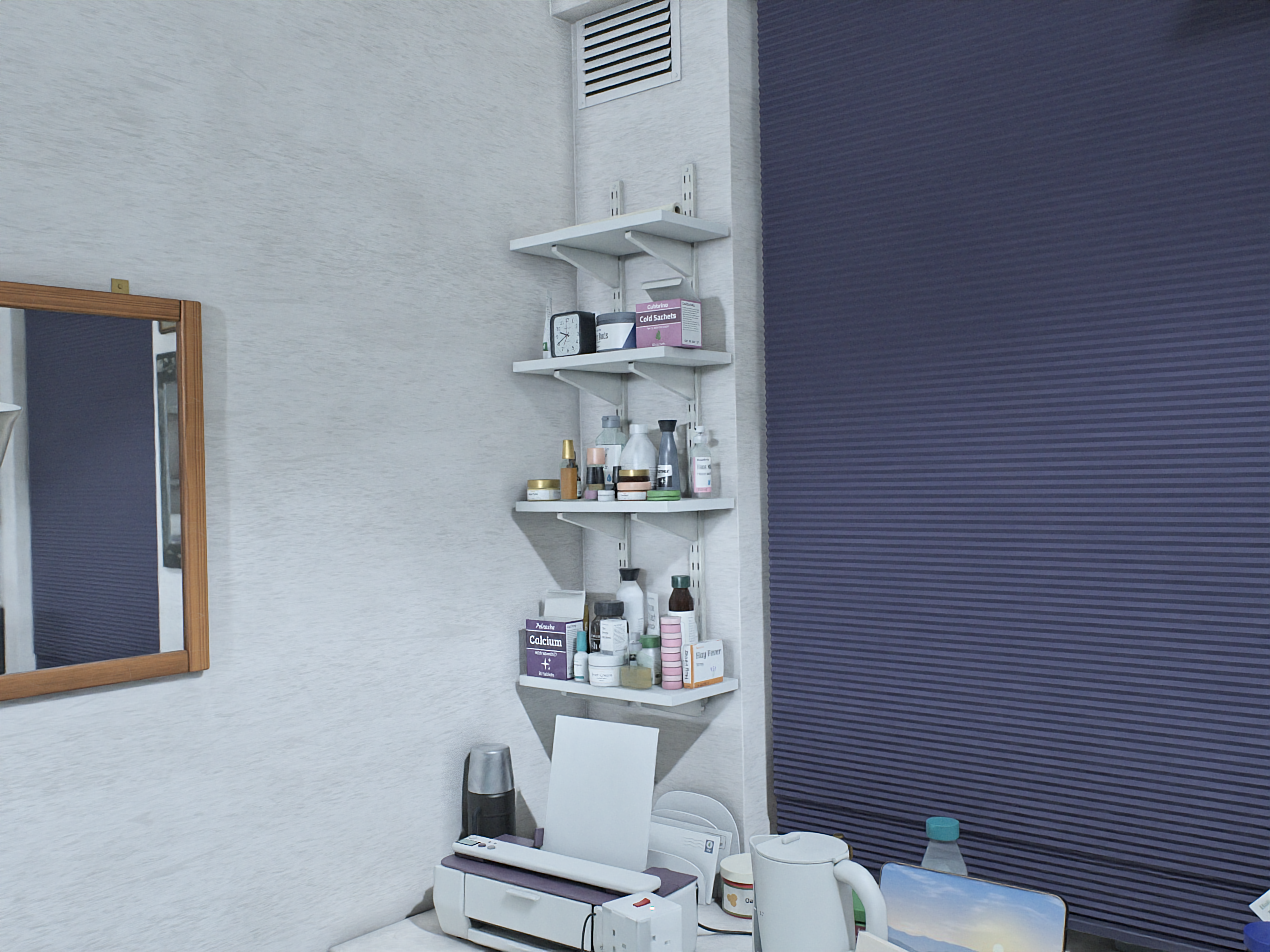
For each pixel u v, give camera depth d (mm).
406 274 2002
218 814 1723
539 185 2251
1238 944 1616
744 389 2110
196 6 1713
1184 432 1640
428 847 2022
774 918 1518
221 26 1743
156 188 1662
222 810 1728
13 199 1514
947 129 1861
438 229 2057
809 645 2041
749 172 2131
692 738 2164
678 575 2068
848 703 1990
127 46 1633
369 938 1892
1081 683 1740
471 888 1833
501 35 2179
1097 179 1712
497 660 2151
